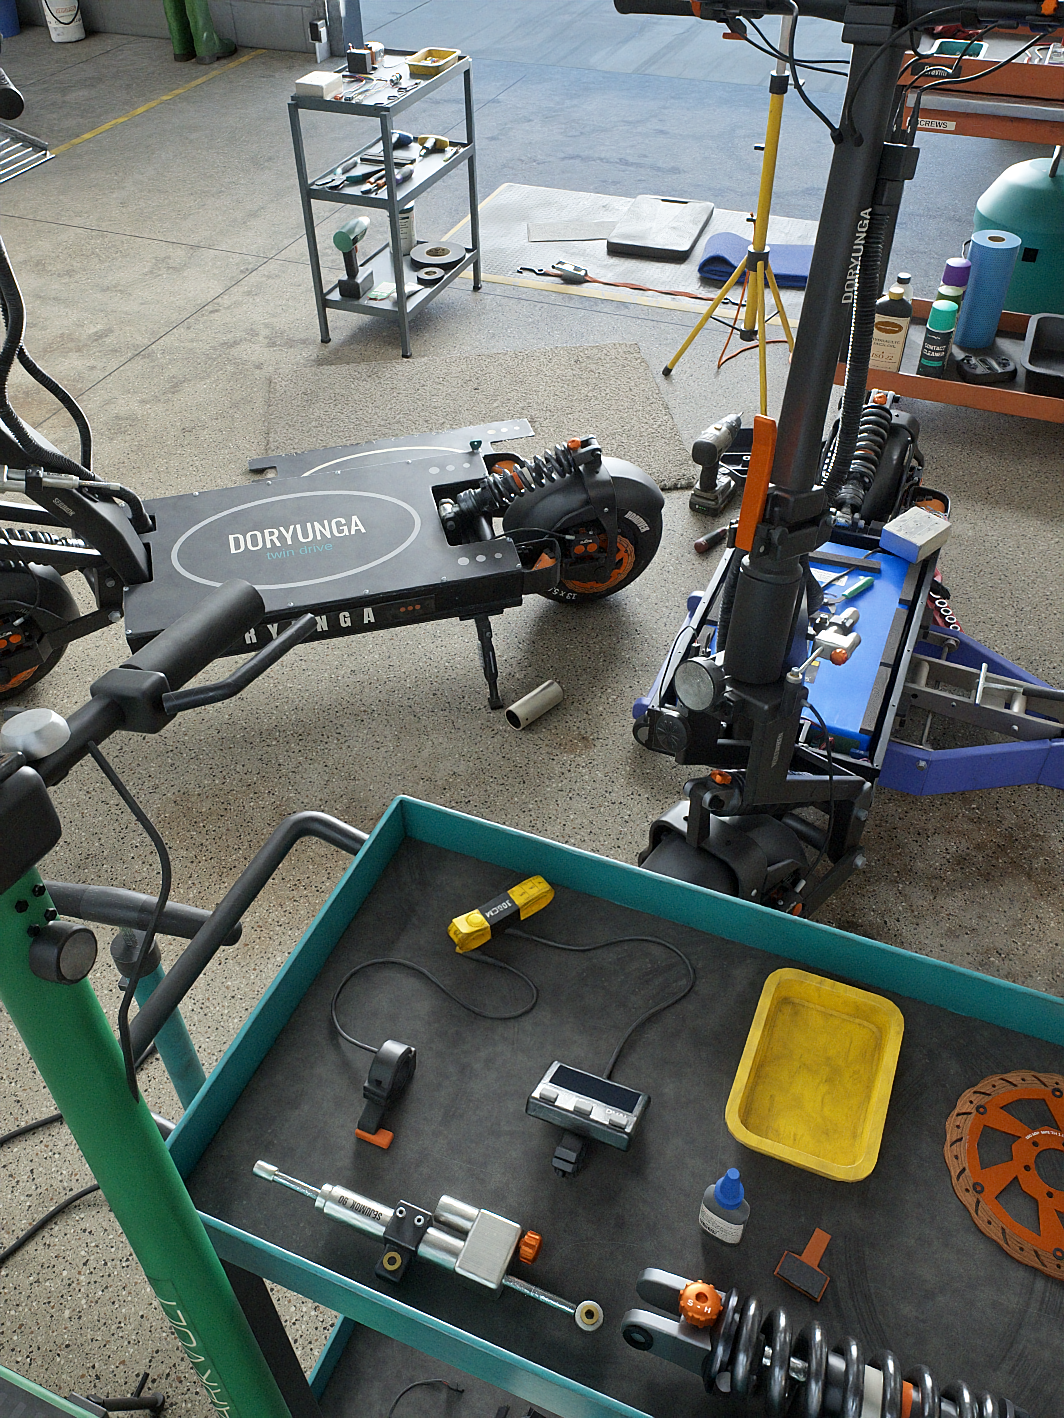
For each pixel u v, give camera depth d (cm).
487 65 555.6
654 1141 87.4
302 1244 82.4
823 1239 81.8
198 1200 84.9
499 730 225.6
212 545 223.9
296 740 224.7
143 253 398.9
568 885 104.9
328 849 204.7
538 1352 77.0
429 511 230.8
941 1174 85.2
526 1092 90.5
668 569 262.2
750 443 298.3
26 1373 144.4
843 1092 89.6
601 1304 79.1
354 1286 75.5
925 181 433.7
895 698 188.5
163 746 224.2
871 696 189.0
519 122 492.9
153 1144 67.4
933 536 213.6
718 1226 80.1
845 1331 77.6
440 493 237.9
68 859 204.2
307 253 396.1
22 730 58.0
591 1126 83.9
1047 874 197.6
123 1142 65.4
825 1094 89.5
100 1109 63.8
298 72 553.3
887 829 205.5
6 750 58.0
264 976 185.8
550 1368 76.3
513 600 226.5
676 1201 84.1
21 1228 157.4
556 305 362.7
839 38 577.8
